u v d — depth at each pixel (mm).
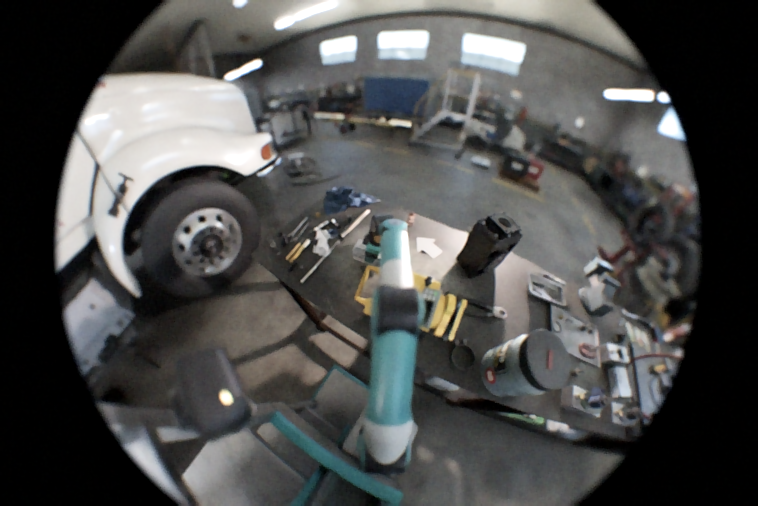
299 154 1859
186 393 123
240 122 1335
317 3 3689
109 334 506
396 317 277
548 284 657
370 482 241
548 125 4937
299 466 351
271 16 4029
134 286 652
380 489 230
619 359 345
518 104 5125
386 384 265
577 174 5085
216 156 942
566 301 605
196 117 864
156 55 3114
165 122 655
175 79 619
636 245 1310
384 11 4476
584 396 298
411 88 4504
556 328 523
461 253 704
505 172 3343
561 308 567
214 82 936
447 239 851
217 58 6350
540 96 4456
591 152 4410
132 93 395
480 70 5017
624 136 2901
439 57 5373
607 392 314
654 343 362
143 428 83
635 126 2378
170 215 805
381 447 238
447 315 471
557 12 1851
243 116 1354
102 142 345
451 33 4485
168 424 122
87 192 343
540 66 3761
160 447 83
